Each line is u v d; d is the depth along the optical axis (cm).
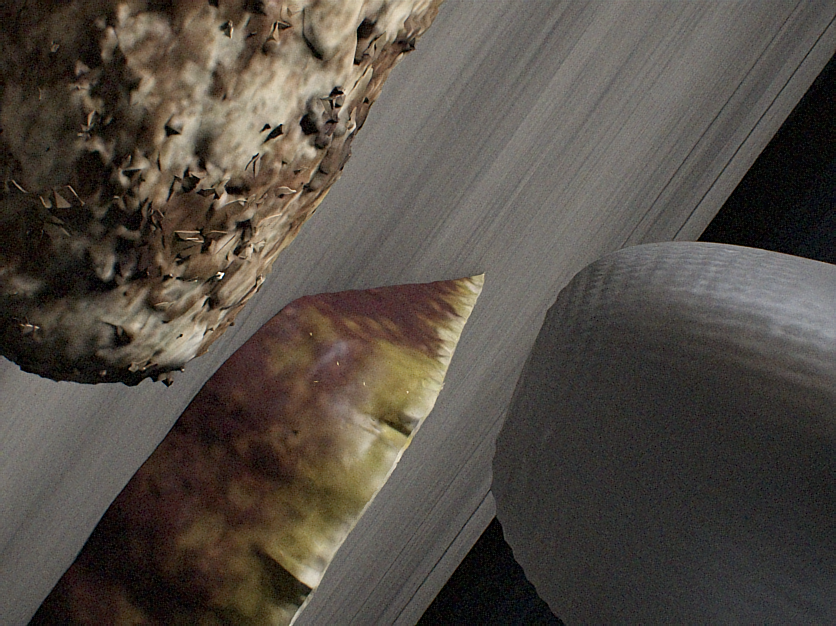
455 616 231.9
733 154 53.1
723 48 46.2
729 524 9.2
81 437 31.3
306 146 20.6
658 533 9.4
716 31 44.9
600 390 9.6
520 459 10.0
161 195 20.0
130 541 33.8
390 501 47.5
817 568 9.0
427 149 35.3
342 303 35.7
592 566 9.6
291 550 33.4
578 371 9.7
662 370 9.4
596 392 9.6
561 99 39.4
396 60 21.2
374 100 21.4
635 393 9.5
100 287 20.5
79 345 20.9
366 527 47.3
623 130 43.9
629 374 9.5
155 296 20.7
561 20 36.7
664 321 9.5
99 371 21.3
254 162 20.2
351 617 51.4
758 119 52.9
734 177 54.8
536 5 35.2
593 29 38.3
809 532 9.0
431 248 38.7
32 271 20.4
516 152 39.2
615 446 9.5
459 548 56.1
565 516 9.7
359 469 33.6
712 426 9.2
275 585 33.3
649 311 9.6
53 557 33.4
